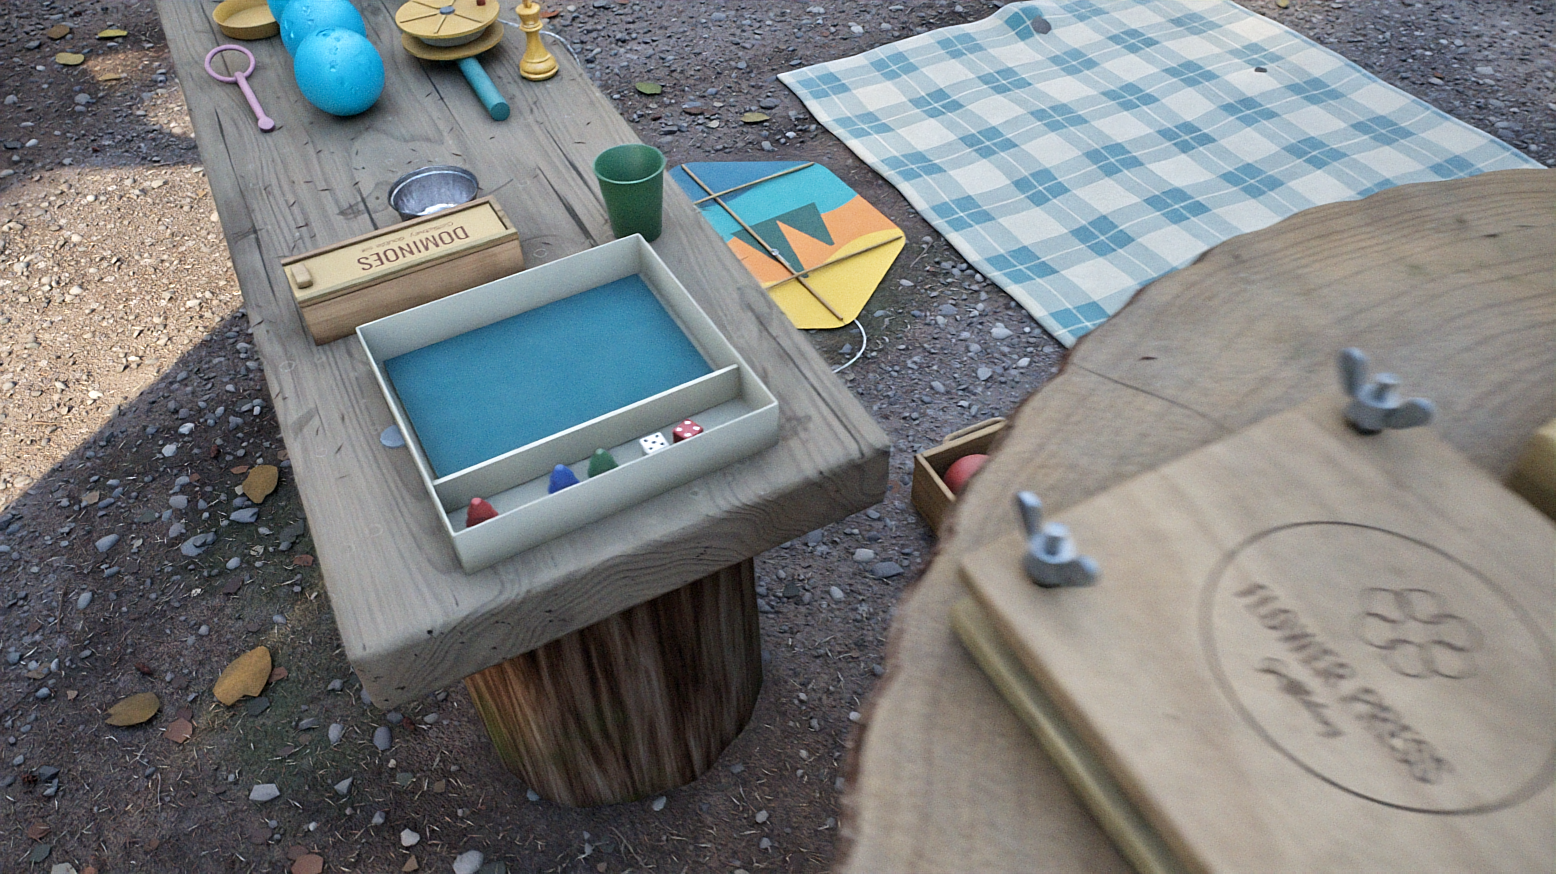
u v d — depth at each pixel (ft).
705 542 2.694
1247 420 1.493
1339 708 1.042
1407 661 1.076
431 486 2.522
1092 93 6.852
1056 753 1.126
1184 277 1.712
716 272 3.289
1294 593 1.134
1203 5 7.651
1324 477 1.243
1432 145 6.374
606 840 3.623
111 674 4.107
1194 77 6.967
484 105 3.943
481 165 3.718
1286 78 6.937
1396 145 6.381
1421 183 1.880
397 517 2.649
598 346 3.015
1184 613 1.119
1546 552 1.165
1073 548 1.179
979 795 1.129
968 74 7.046
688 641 3.211
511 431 2.795
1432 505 1.212
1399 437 1.283
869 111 6.751
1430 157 6.288
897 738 1.177
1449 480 1.236
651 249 3.133
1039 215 5.966
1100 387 1.543
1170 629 1.106
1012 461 1.451
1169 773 1.000
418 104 4.007
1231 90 6.847
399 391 2.905
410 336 3.016
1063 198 6.072
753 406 2.847
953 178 6.228
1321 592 1.134
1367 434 1.295
